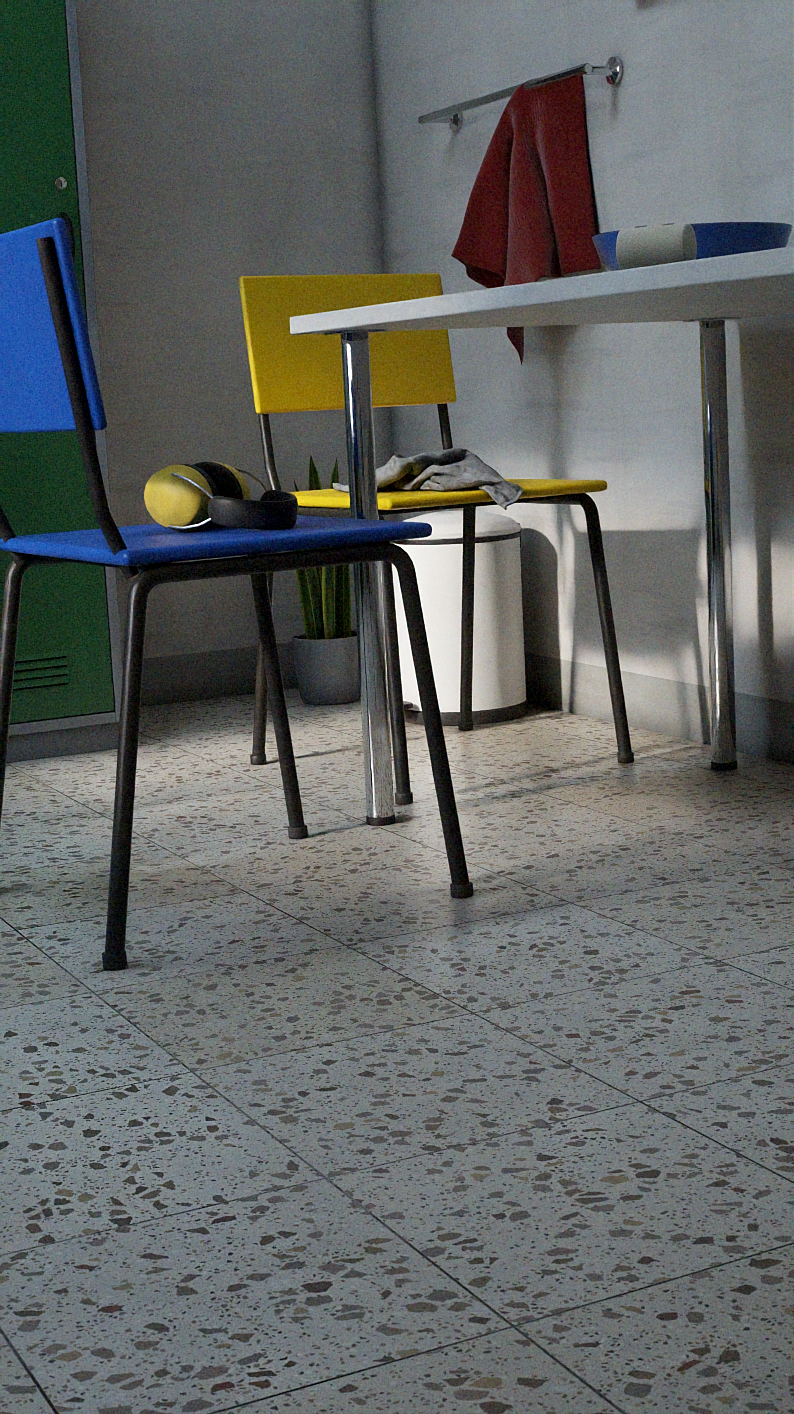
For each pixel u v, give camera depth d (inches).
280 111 158.87
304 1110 67.44
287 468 162.98
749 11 117.33
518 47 141.41
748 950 83.43
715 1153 61.73
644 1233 56.18
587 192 134.60
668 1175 60.23
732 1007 76.00
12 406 91.60
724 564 119.70
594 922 89.08
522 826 109.27
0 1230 58.65
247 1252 56.32
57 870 104.54
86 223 134.79
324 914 92.91
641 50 127.82
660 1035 73.22
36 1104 69.30
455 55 149.71
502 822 110.54
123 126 153.18
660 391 130.67
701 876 96.24
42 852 108.99
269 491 95.22
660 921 88.65
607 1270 53.95
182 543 86.82
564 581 144.62
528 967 82.72
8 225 132.38
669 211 127.26
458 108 144.27
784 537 120.61
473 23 146.71
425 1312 52.04
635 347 132.68
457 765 127.96
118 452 156.27
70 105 133.27
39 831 114.48
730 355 123.29
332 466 164.79
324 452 164.31
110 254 153.99
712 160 122.47
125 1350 50.73
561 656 146.28
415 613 91.89
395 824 111.47
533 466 146.65
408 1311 52.15
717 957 82.67
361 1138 64.61
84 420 83.49
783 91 115.44
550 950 85.04
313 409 129.40
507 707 143.74
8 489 134.62
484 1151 62.95
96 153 152.48
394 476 120.53
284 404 128.17
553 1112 66.03
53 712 137.99
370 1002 79.09
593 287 80.74
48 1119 67.76
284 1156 63.40
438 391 134.58
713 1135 63.22
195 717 153.02
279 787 123.79
